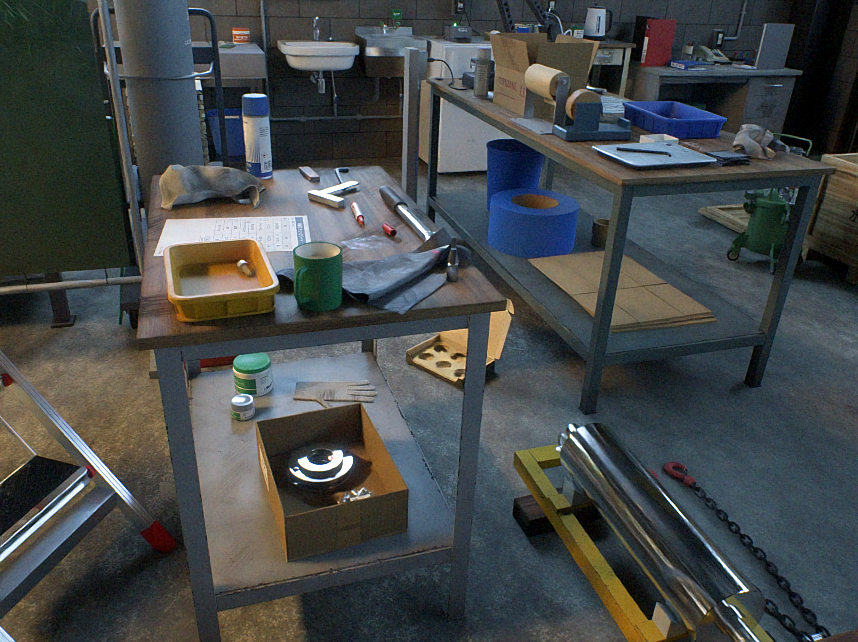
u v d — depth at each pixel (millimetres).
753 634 1360
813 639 1608
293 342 1201
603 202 4608
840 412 2491
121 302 2675
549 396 2511
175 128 2556
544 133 2509
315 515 1454
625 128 2475
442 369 2605
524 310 3126
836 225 3620
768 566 1814
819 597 1745
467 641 1593
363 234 1536
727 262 3738
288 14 4784
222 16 4669
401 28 5034
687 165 2159
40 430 2223
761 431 2369
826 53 6019
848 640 953
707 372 2704
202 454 1790
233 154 4662
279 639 1579
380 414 1976
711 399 2534
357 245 1476
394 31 5028
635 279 2842
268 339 1184
